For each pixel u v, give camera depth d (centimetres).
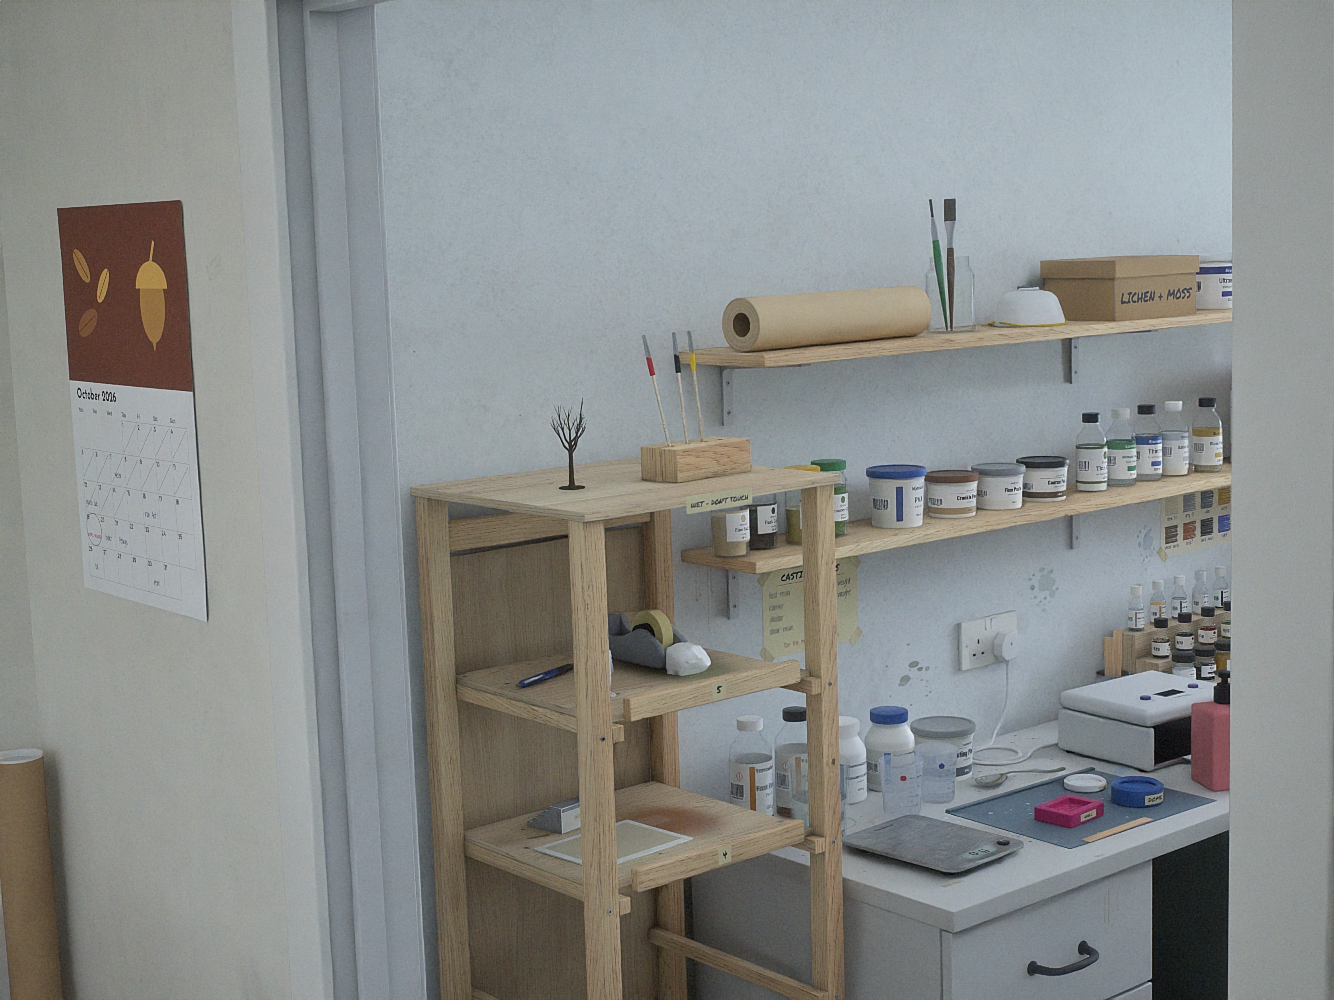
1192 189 377.2
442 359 272.2
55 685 234.1
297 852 189.5
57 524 228.3
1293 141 100.0
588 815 245.8
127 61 201.7
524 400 281.6
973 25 334.7
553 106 280.7
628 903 249.3
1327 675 101.9
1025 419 351.4
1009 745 344.1
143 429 207.1
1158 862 365.1
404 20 264.0
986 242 341.1
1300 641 102.9
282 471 183.4
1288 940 105.4
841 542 304.3
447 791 271.7
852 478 324.9
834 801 271.5
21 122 223.8
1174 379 378.3
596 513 240.0
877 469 318.9
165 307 200.5
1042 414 354.2
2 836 231.3
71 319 218.4
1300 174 99.9
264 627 192.5
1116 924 288.2
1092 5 354.1
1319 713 102.5
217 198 190.2
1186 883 360.7
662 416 265.6
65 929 240.4
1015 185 344.7
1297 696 103.4
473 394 275.9
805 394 316.6
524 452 282.3
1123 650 367.9
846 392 322.4
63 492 226.0
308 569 185.0
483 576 276.2
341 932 190.5
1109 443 353.6
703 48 297.3
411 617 272.4
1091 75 355.5
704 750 308.9
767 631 315.3
